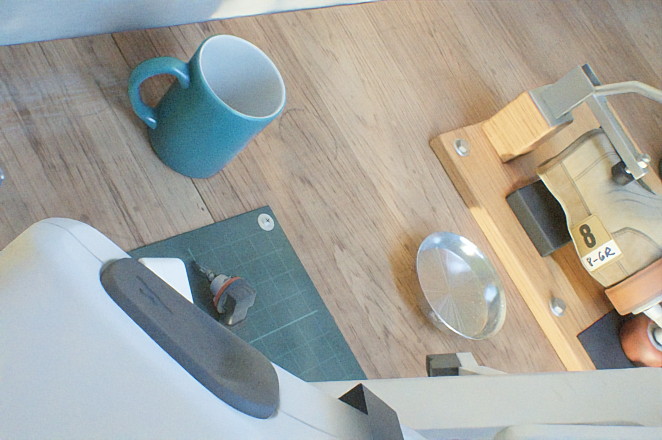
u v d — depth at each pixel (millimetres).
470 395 227
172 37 805
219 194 751
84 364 115
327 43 934
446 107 1007
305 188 814
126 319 116
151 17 783
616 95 1269
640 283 894
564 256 972
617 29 1377
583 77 919
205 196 741
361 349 762
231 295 662
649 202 947
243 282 677
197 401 113
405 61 1002
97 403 115
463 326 833
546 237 935
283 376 138
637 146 1194
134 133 728
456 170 939
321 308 753
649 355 928
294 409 128
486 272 872
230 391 116
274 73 718
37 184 653
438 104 1001
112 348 115
